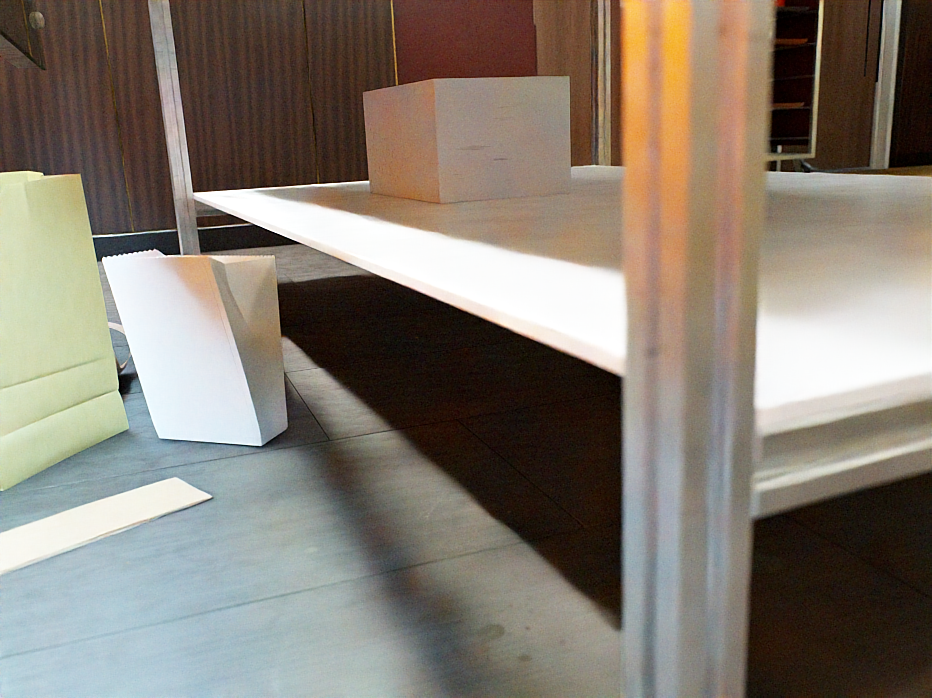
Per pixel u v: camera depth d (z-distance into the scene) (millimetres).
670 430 346
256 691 560
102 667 594
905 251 718
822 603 630
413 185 1497
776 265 681
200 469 945
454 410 1103
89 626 646
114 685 573
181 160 1968
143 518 819
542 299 591
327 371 1314
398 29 2895
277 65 2751
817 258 705
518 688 551
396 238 971
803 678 547
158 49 1893
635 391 365
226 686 567
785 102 4495
